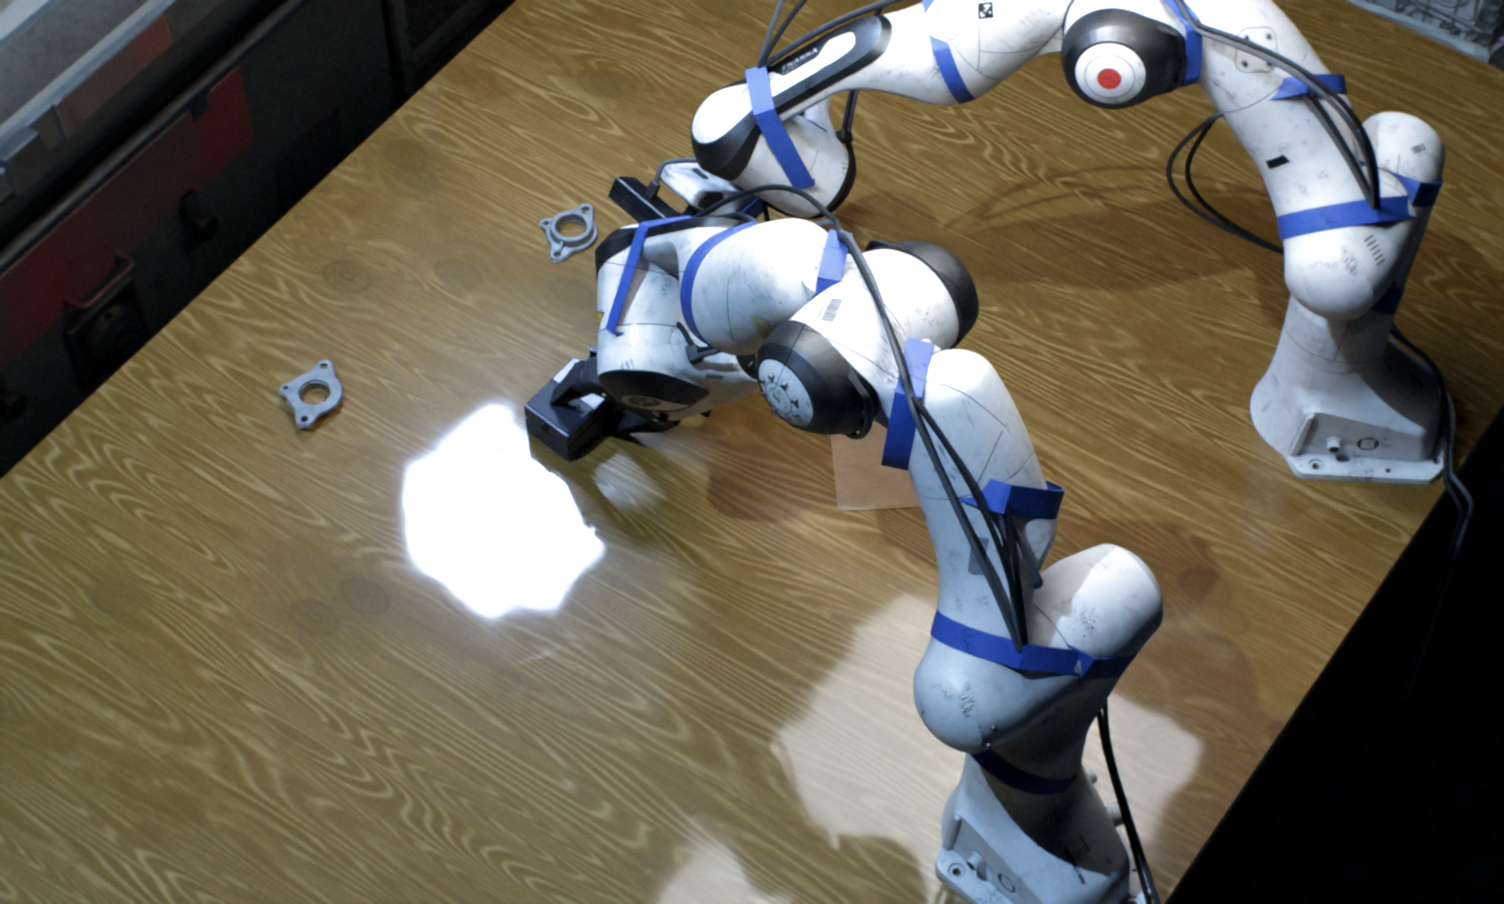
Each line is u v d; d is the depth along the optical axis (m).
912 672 2.862
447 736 2.813
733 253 2.466
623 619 2.901
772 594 2.921
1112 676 2.491
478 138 3.321
